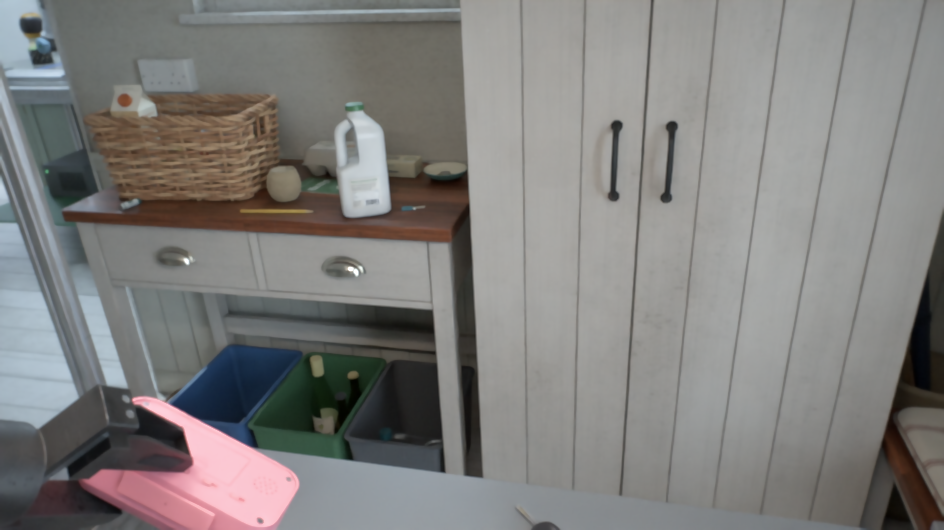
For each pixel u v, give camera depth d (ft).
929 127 3.692
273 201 5.298
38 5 12.345
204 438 1.671
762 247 4.166
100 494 1.512
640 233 4.289
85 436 1.246
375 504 3.064
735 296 4.337
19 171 2.903
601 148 4.111
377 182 4.835
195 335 7.578
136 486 1.486
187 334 7.596
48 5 6.228
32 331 9.467
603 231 4.334
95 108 6.631
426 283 4.974
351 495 3.119
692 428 4.827
